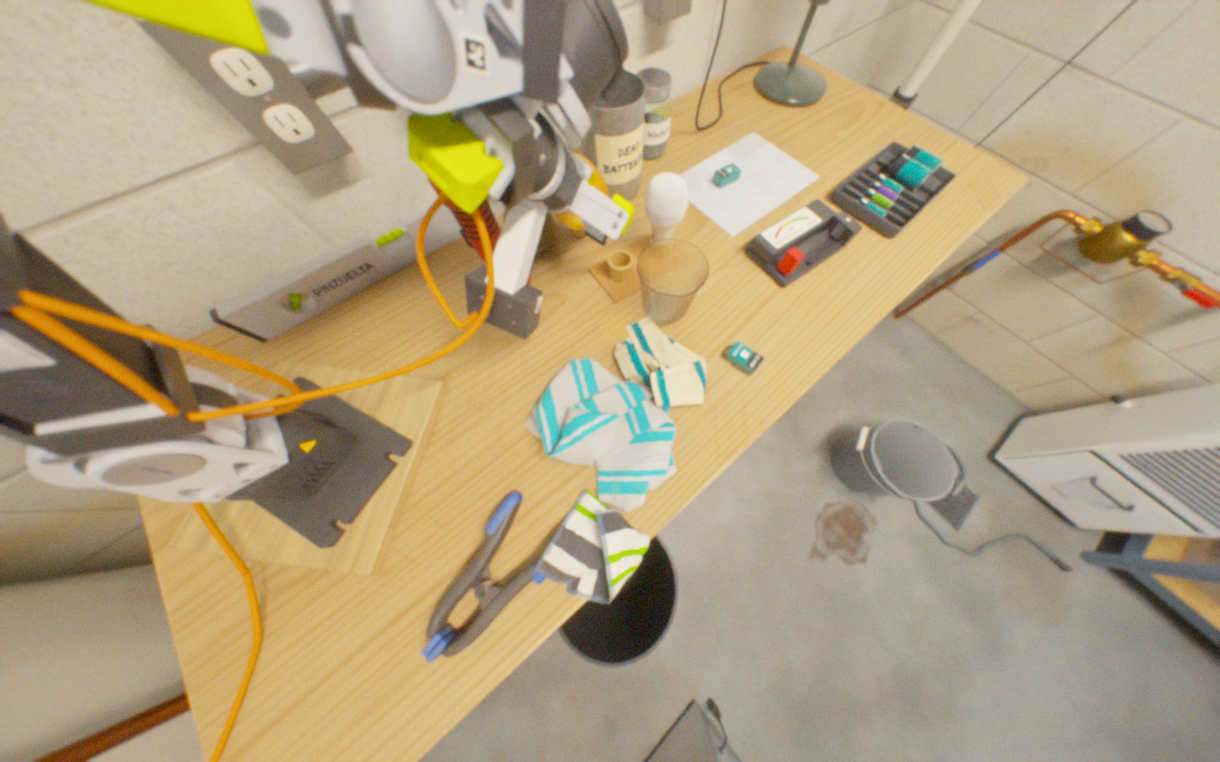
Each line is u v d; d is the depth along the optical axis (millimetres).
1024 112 894
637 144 426
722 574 1075
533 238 266
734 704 949
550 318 415
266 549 296
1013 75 872
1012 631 1031
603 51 172
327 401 341
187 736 337
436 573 305
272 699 269
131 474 189
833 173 531
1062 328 1099
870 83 1103
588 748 907
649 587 950
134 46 249
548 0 132
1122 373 1052
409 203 456
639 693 955
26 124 244
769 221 487
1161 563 952
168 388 181
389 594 298
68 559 516
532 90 155
